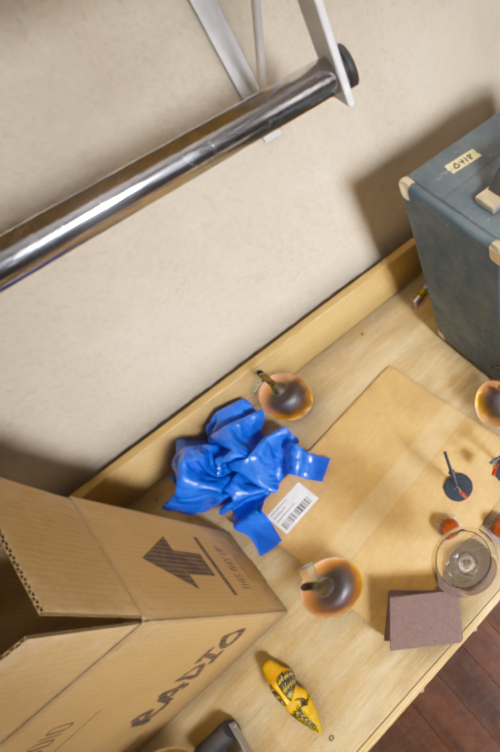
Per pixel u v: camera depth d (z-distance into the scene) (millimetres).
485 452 649
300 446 666
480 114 696
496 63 655
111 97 374
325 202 592
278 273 609
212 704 532
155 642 378
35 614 450
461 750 1257
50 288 428
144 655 380
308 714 502
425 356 725
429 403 684
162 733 522
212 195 482
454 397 692
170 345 559
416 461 646
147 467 617
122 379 541
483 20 592
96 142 385
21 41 320
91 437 560
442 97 622
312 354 719
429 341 736
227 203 499
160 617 364
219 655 501
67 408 514
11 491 329
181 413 614
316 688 536
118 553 383
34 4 314
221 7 389
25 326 433
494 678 1328
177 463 570
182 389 615
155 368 564
